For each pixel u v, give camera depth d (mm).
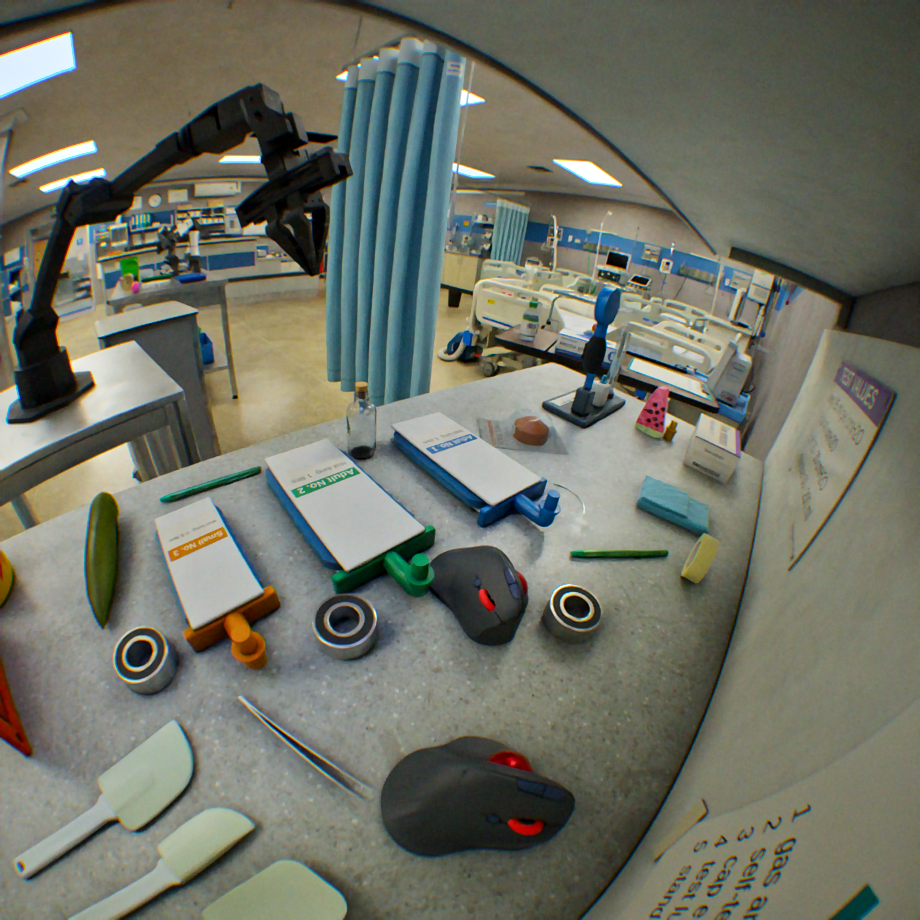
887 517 125
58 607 209
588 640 298
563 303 3438
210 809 135
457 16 80
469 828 151
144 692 185
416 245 1411
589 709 243
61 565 244
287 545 344
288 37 1260
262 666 222
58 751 110
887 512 126
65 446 363
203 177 5365
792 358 906
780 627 206
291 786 170
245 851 123
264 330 4010
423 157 1194
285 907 93
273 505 387
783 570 266
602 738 222
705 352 1898
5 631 154
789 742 106
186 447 561
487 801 154
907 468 116
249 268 4983
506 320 2869
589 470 539
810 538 231
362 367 1891
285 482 383
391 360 1643
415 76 1070
